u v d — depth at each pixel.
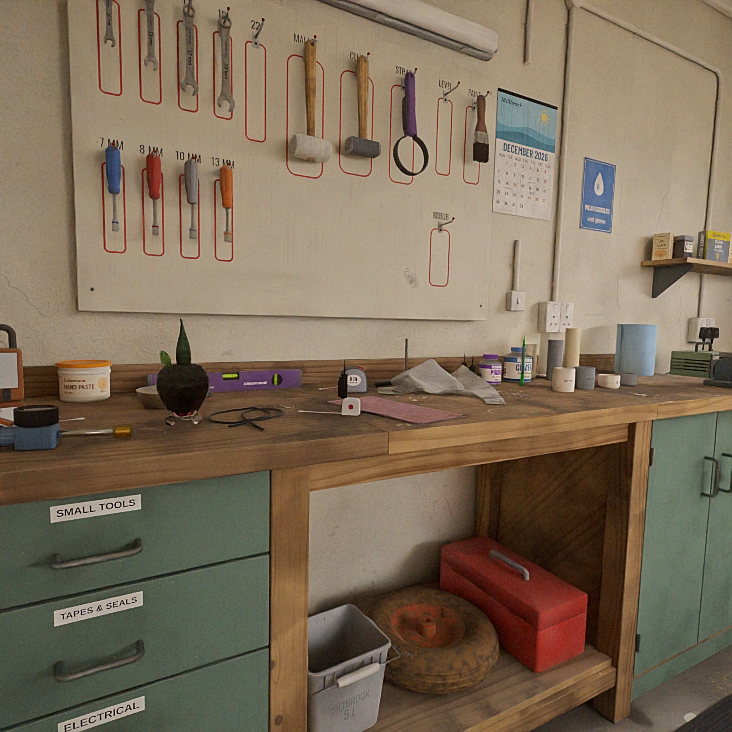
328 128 1.403
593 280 2.063
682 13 2.180
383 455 0.934
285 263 1.379
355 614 1.221
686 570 1.467
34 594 0.661
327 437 0.812
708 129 2.358
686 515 1.439
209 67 1.237
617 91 2.024
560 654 1.328
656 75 2.134
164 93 1.194
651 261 2.160
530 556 1.675
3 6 1.061
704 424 1.440
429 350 1.689
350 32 1.408
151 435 0.799
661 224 2.252
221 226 1.286
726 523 1.558
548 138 1.857
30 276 1.127
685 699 1.457
